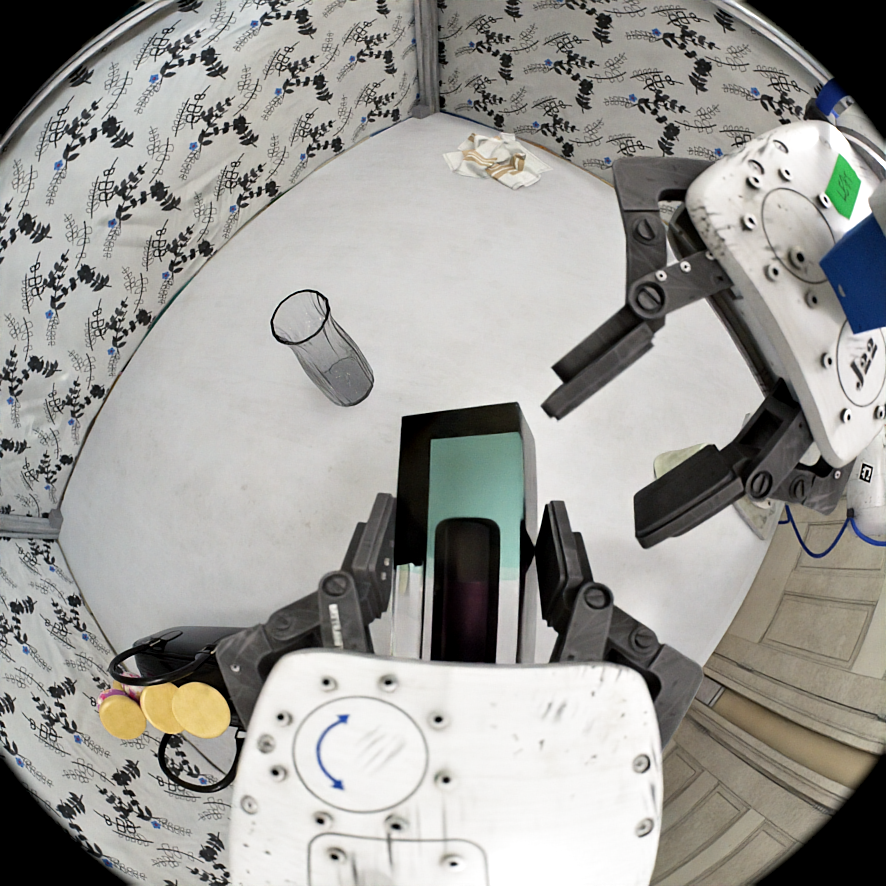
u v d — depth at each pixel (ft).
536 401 1.675
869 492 0.584
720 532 1.535
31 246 0.526
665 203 1.781
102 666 1.189
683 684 0.222
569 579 0.321
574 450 1.631
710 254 0.204
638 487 1.594
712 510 0.270
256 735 0.166
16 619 0.631
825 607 1.843
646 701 0.187
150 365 1.762
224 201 1.638
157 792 0.670
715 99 0.711
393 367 1.713
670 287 0.239
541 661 1.451
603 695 0.198
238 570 1.540
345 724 0.183
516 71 1.426
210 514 1.592
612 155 1.732
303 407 1.684
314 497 1.606
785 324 0.175
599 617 0.285
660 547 1.536
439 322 1.755
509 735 0.177
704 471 0.300
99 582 1.495
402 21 1.071
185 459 1.646
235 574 1.536
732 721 2.080
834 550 2.146
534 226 1.881
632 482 1.599
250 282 1.840
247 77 0.907
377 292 1.795
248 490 1.613
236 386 1.714
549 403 0.320
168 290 1.779
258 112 1.223
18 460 1.032
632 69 0.916
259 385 1.711
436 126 2.134
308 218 1.926
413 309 1.771
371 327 1.756
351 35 1.028
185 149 1.061
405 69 1.615
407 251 1.845
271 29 0.641
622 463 1.616
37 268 0.658
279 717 0.177
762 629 2.731
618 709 0.185
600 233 1.880
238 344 1.760
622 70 0.970
